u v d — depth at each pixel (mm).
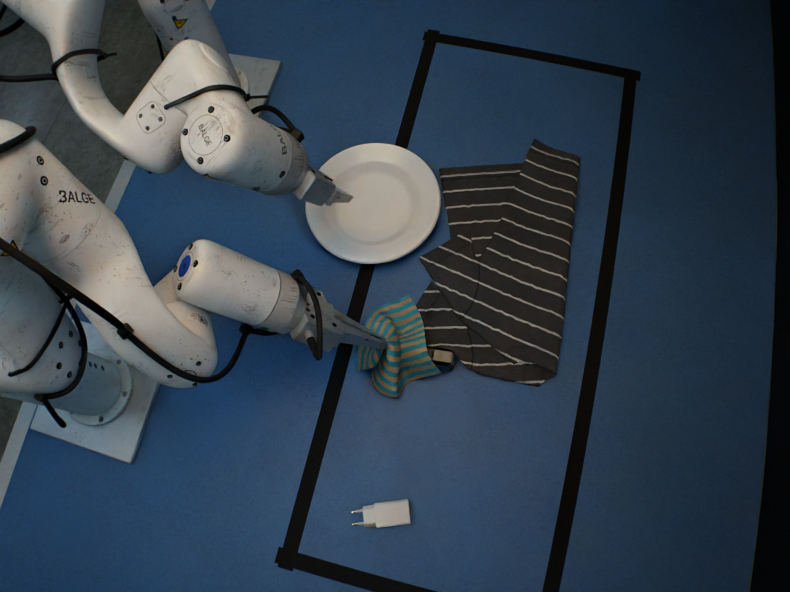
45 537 826
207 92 513
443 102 1035
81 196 495
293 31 1107
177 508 834
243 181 556
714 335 875
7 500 846
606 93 1026
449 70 1057
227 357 904
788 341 823
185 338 567
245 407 877
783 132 959
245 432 865
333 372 888
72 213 484
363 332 783
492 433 847
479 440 845
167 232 980
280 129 602
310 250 955
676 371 861
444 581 785
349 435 857
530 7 1100
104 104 552
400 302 917
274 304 646
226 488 840
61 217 477
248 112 532
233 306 619
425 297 914
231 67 985
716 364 861
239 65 1072
